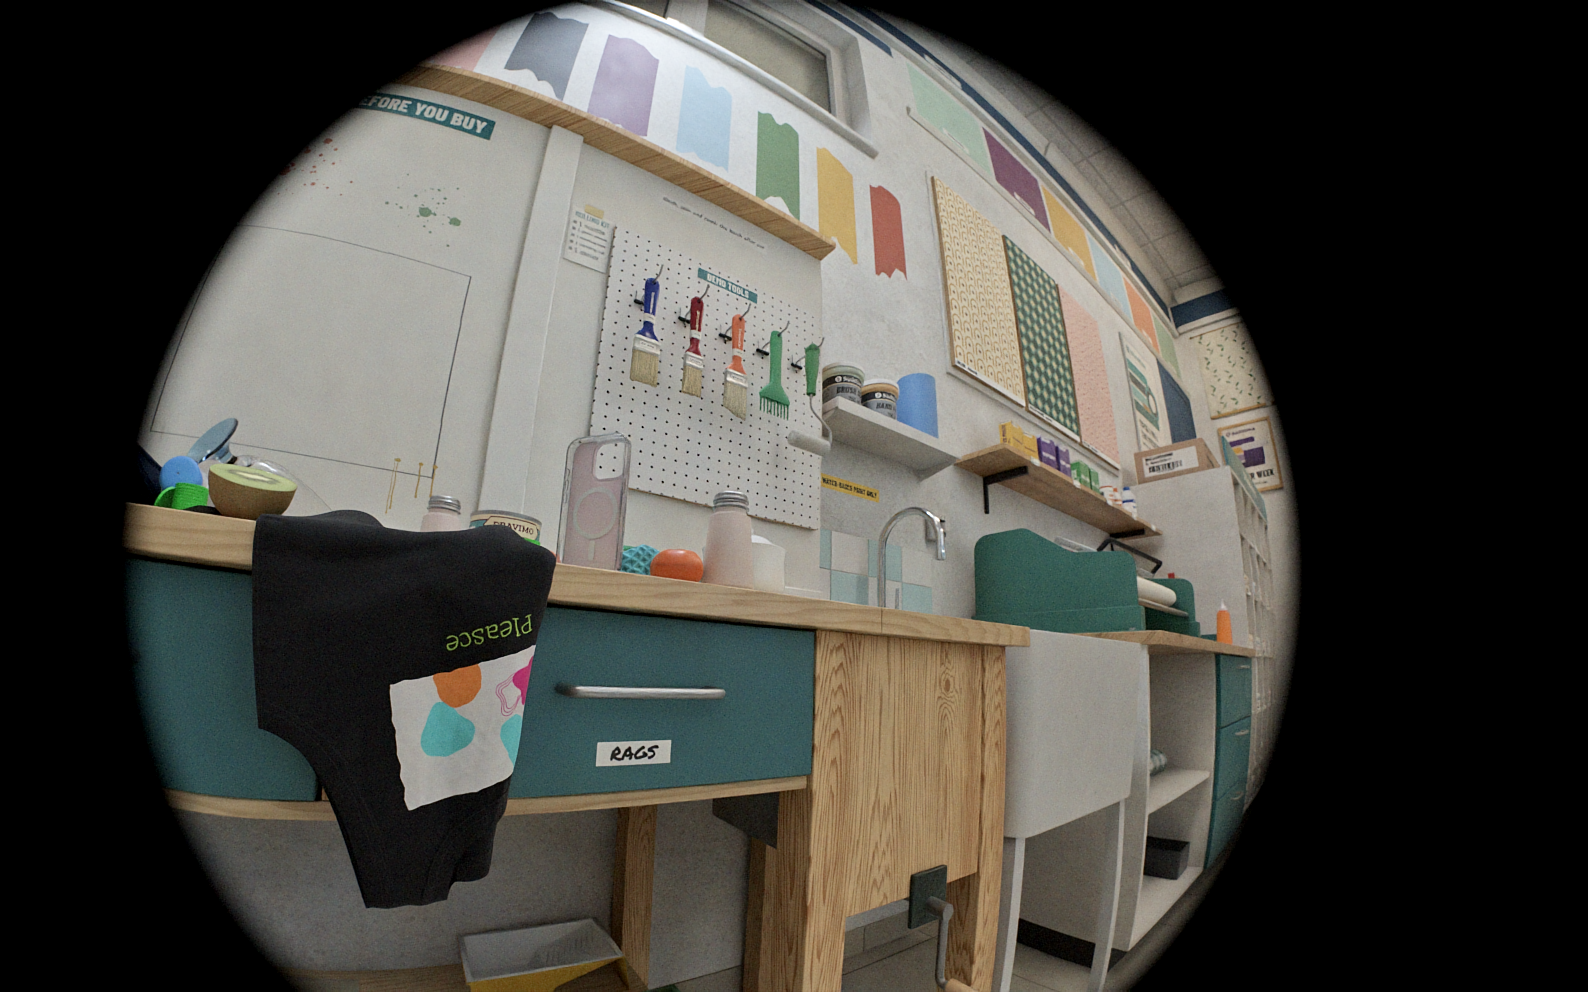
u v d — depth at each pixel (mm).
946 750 672
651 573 503
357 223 757
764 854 1100
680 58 1353
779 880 568
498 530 386
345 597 311
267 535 298
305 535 310
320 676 295
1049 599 1446
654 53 1305
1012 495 1943
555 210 929
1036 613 1462
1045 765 796
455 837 326
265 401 675
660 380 1010
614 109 1209
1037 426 2138
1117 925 1088
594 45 1201
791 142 1546
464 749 334
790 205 1496
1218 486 2161
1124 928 1070
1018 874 768
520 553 379
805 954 515
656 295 955
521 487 846
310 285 716
